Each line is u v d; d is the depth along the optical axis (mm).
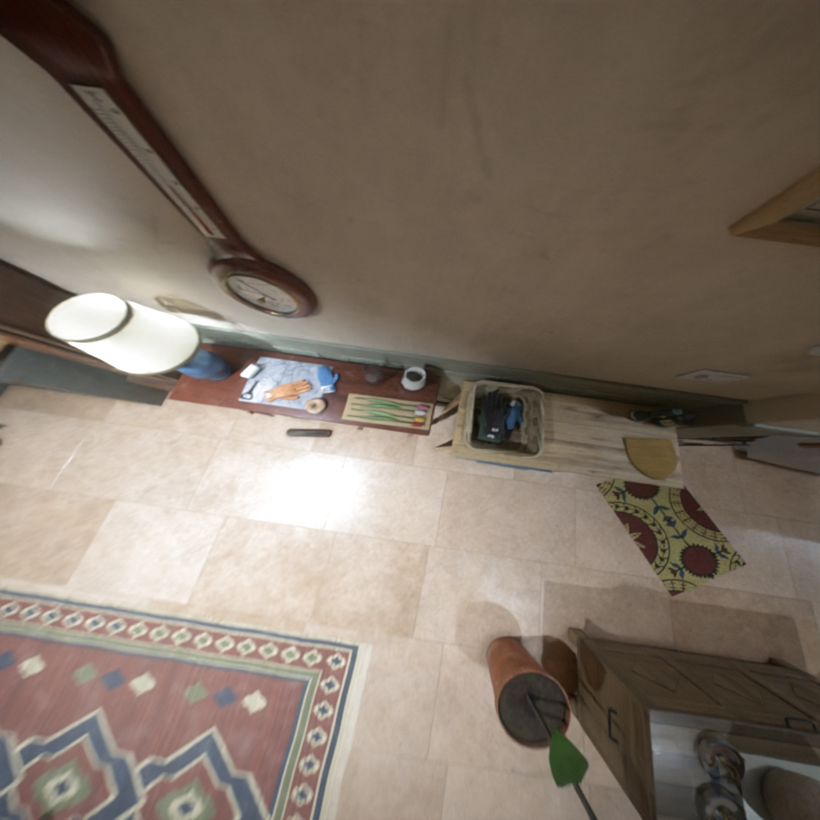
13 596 1420
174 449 1729
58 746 1230
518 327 685
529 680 1180
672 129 263
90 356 989
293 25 231
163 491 1637
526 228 396
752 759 962
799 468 1760
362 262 522
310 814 1187
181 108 305
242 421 1812
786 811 843
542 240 413
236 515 1606
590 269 458
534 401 1049
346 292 636
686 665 1298
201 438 1761
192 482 1662
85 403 1813
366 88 265
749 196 313
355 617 1452
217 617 1428
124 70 278
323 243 486
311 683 1344
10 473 1638
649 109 252
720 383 856
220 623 1415
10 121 347
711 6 194
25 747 1225
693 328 584
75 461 1678
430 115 279
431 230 424
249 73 266
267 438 1778
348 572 1525
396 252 483
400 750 1275
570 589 1540
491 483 1733
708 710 1045
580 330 658
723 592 1566
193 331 818
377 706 1327
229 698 1312
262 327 932
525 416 1078
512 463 1046
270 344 1105
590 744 1309
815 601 1569
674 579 1578
